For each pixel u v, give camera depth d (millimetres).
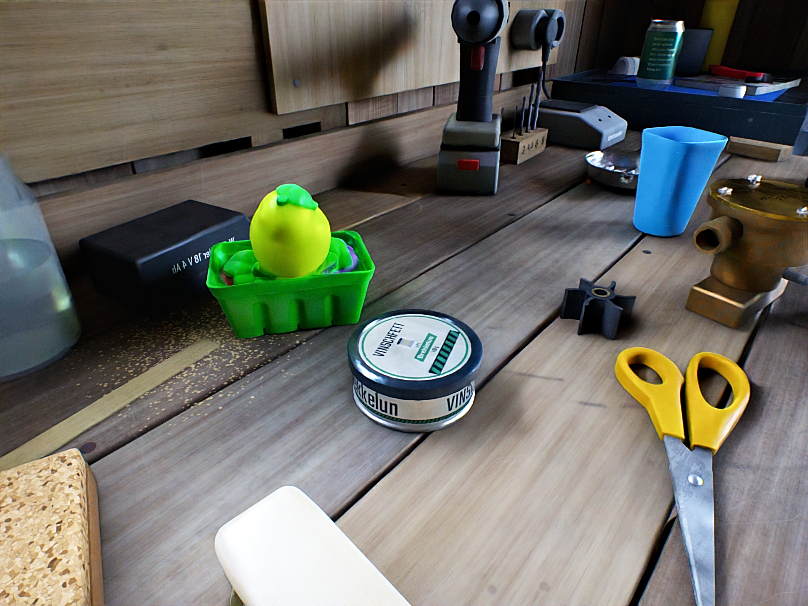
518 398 312
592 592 210
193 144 512
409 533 233
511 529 235
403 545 228
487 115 627
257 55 532
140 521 238
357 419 296
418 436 287
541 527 236
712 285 390
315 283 344
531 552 225
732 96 877
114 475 261
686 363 342
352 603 147
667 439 271
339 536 167
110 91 439
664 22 909
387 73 665
